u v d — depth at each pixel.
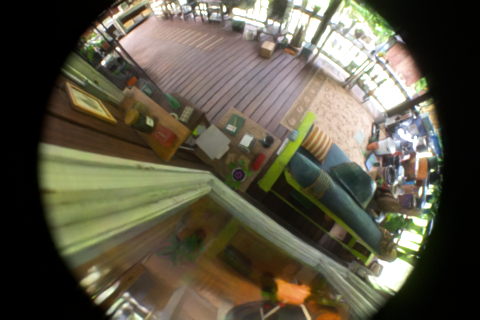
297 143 0.934
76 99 0.132
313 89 1.578
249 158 0.853
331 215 0.671
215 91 1.553
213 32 1.806
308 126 0.957
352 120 1.517
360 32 0.793
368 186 0.543
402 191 1.123
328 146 0.923
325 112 1.520
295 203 1.349
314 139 0.927
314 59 1.561
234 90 1.555
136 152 0.270
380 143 1.288
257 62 1.647
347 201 0.521
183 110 0.713
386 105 2.685
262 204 1.347
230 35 1.779
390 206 0.492
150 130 0.385
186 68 1.631
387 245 0.423
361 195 0.562
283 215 1.329
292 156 0.944
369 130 1.502
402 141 1.118
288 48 1.724
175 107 0.678
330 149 1.007
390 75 0.915
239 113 0.902
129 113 0.295
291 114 1.503
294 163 0.780
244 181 0.830
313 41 1.488
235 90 1.555
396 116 1.245
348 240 1.259
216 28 1.836
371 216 0.909
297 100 1.538
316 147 0.921
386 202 0.520
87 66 0.401
